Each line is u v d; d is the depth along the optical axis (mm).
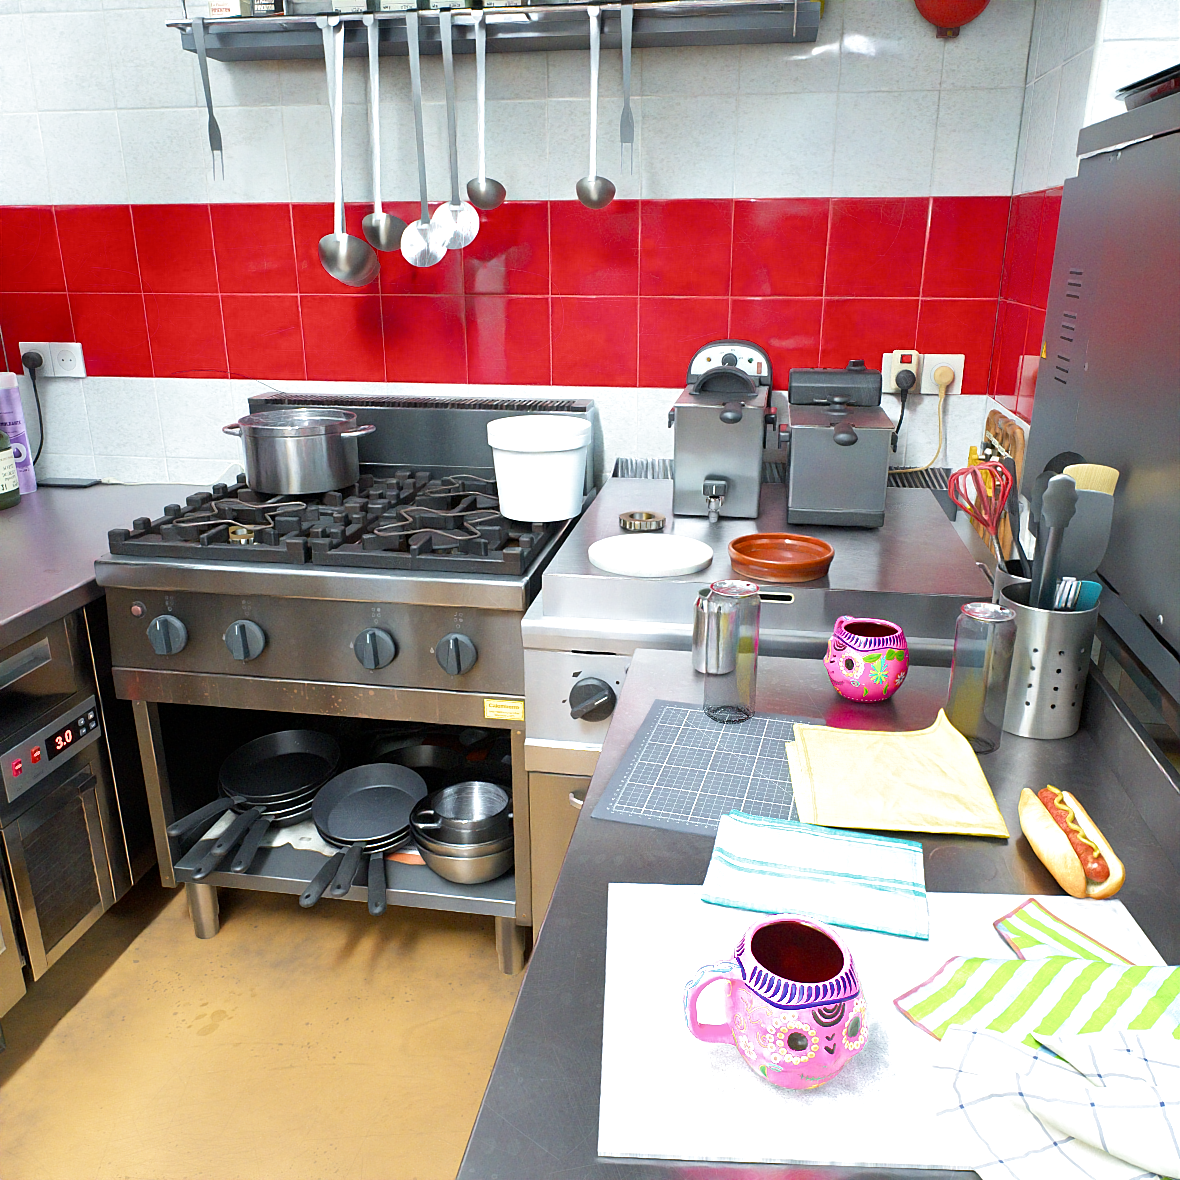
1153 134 1204
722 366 1944
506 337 2315
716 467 1851
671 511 1932
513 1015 792
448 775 2268
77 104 2309
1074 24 1670
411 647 1779
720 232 2166
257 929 2161
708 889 917
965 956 834
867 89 2034
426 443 2288
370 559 1757
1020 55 1970
